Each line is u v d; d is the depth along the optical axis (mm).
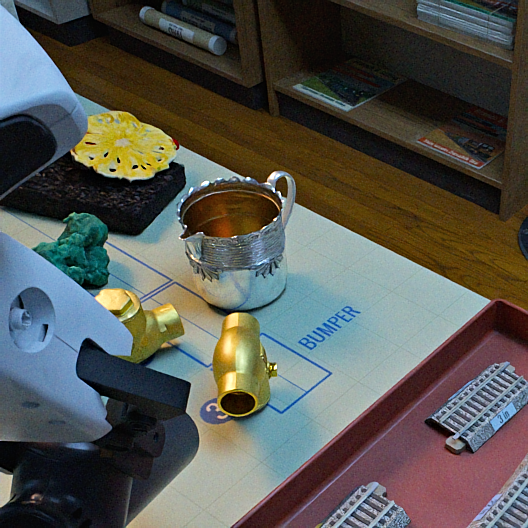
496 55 2053
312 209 2290
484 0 2114
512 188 2273
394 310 726
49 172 782
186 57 2643
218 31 2695
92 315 312
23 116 228
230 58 2644
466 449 616
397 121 2448
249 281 683
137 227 763
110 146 787
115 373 319
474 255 2203
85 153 770
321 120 2543
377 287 746
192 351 670
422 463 604
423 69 2599
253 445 608
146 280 727
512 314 694
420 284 754
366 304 728
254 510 527
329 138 2562
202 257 667
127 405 355
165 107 2613
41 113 231
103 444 358
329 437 619
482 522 561
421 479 593
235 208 719
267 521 543
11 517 371
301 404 640
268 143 2513
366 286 746
